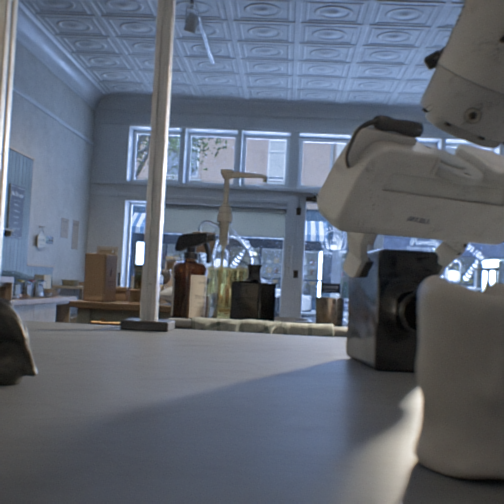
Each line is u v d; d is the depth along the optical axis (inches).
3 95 40.39
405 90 360.52
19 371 18.16
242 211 406.56
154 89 39.29
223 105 398.81
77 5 268.24
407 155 22.98
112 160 403.38
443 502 9.97
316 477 10.92
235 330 57.49
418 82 344.94
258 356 28.03
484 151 26.40
